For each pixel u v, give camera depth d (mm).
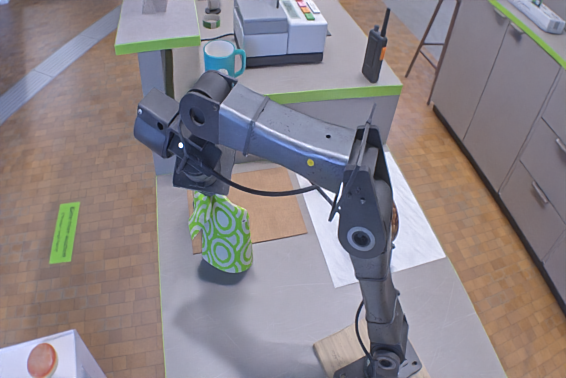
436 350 753
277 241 905
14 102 2401
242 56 922
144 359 1431
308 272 858
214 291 807
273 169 1053
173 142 522
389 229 498
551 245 1711
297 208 971
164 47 792
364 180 402
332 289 834
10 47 2902
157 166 991
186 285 809
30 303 1507
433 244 934
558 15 1865
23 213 1811
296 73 1021
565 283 1625
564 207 1614
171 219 918
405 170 2271
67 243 1730
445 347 758
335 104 1024
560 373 1471
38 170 2014
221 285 818
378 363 592
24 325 1438
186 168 523
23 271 1600
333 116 1049
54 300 1535
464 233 1989
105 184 1994
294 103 986
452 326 791
